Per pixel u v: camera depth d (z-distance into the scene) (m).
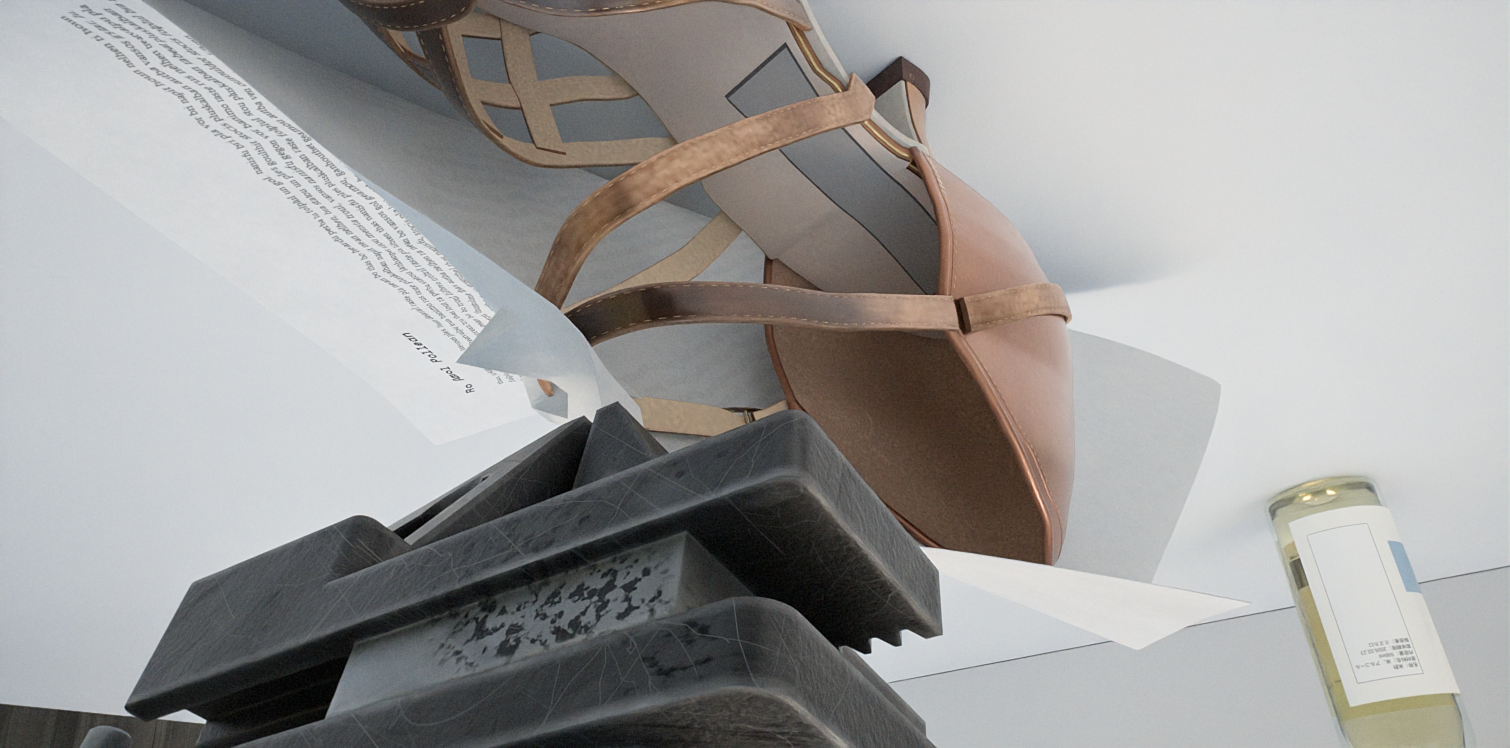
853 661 0.125
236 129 0.278
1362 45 0.292
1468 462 0.635
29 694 0.814
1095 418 0.307
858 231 0.249
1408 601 0.594
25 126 0.271
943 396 0.281
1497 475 0.664
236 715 0.120
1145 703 0.997
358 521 0.113
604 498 0.090
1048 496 0.227
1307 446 0.583
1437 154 0.343
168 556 0.568
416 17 0.189
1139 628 0.191
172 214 0.308
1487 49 0.299
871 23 0.268
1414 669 0.575
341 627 0.100
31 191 0.295
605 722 0.073
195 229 0.316
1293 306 0.430
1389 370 0.498
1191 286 0.407
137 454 0.452
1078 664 1.039
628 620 0.082
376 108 0.219
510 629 0.089
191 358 0.385
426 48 0.195
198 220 0.312
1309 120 0.320
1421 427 0.573
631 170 0.174
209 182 0.297
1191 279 0.402
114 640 0.703
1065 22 0.274
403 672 0.094
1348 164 0.343
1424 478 0.656
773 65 0.228
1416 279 0.419
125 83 0.259
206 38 0.175
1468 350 0.486
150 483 0.480
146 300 0.348
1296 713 0.936
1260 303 0.425
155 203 0.303
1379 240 0.389
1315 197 0.359
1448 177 0.356
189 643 0.115
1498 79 0.311
